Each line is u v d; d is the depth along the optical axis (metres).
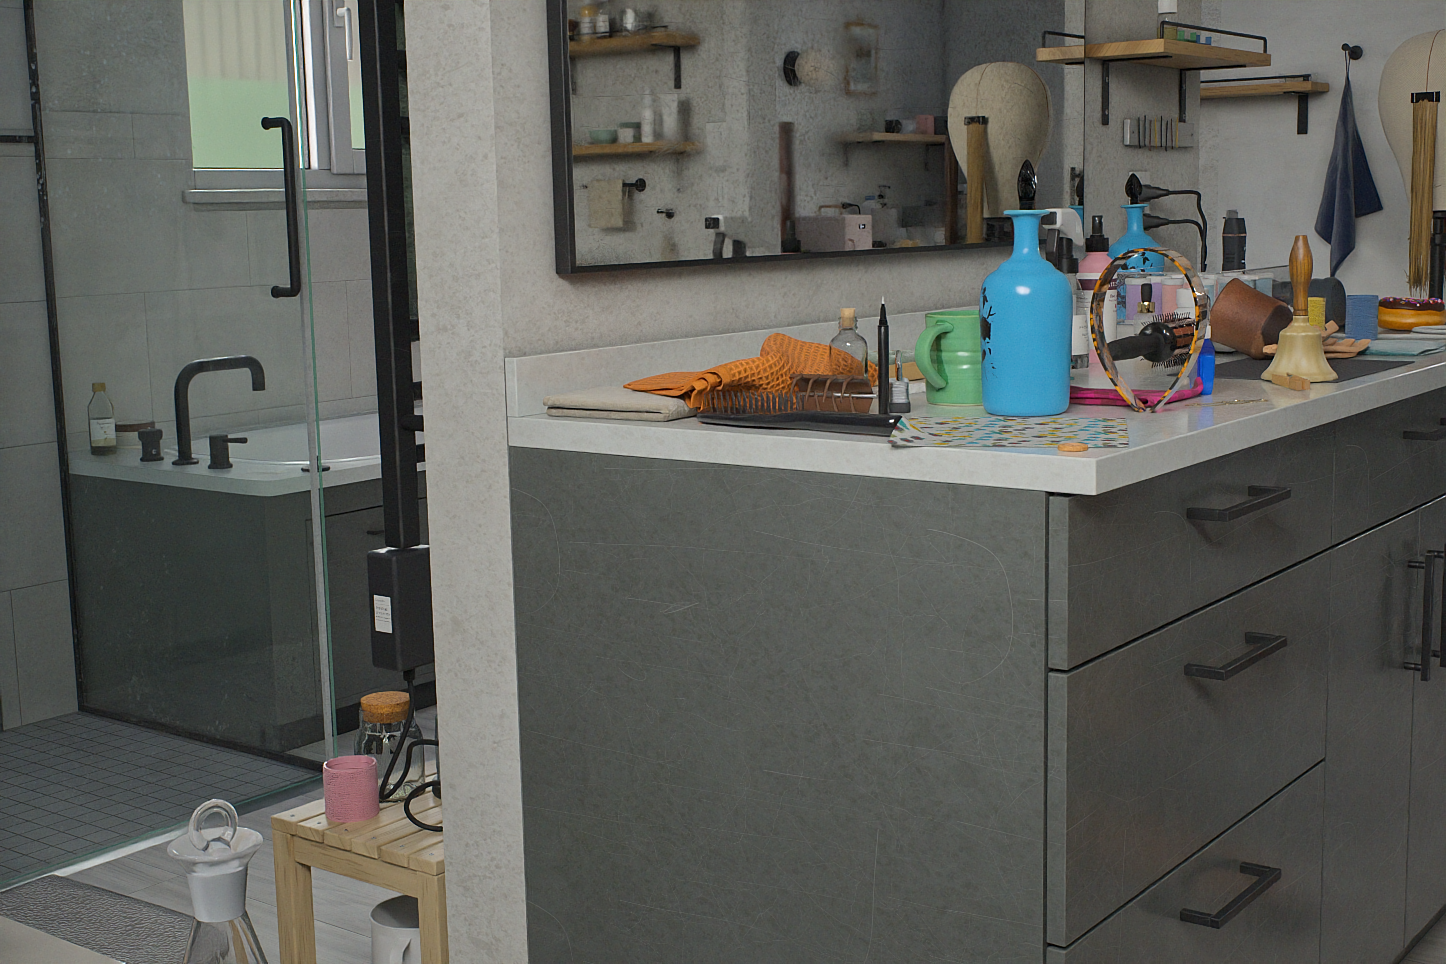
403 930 2.123
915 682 1.586
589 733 1.831
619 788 1.816
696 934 1.780
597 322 1.943
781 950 1.718
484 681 1.913
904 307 2.437
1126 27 2.911
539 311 1.870
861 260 2.345
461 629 1.923
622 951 1.844
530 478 1.833
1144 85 2.981
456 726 1.948
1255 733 1.855
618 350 1.950
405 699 2.214
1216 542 1.734
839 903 1.669
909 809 1.608
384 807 2.191
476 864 1.959
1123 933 1.628
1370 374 2.080
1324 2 3.895
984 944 1.579
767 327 2.191
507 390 1.836
